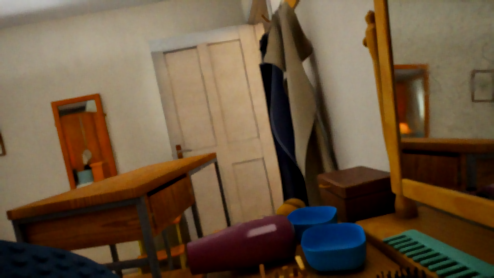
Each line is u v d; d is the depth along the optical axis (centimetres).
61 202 97.1
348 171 71.0
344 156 103.0
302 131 108.9
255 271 49.4
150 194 138.2
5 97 254.8
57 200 100.7
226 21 269.8
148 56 264.5
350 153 97.4
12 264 5.4
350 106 90.2
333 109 104.1
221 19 269.4
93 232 100.5
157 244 269.6
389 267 42.6
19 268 5.3
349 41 82.3
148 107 265.7
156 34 264.6
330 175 70.7
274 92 135.9
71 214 98.3
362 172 67.0
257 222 50.4
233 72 251.7
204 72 248.2
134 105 264.6
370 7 68.9
